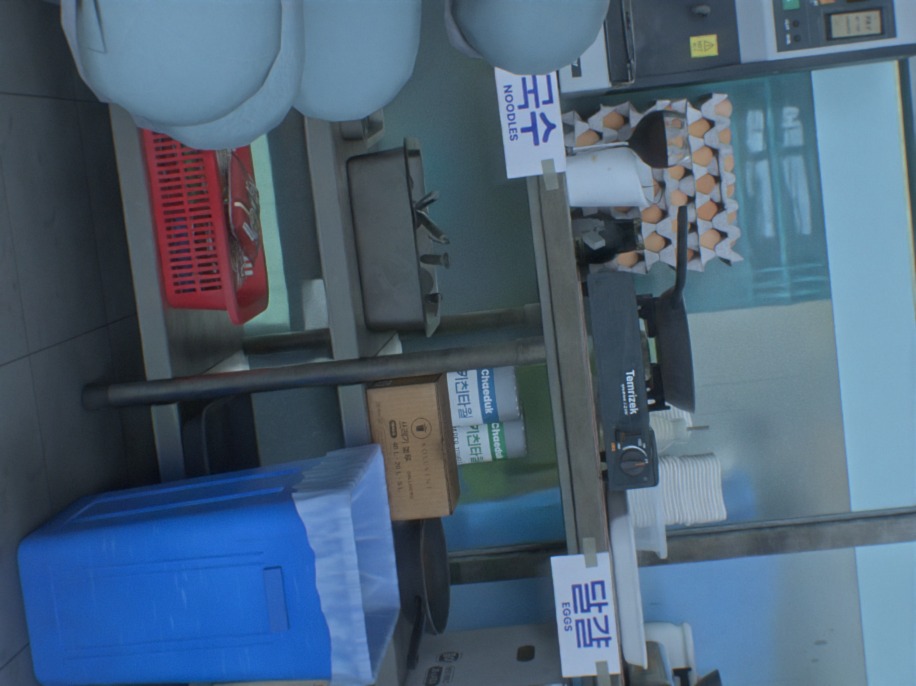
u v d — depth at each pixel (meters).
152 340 2.521
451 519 3.495
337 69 0.144
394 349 2.966
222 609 2.155
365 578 2.501
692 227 2.855
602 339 2.495
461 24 0.160
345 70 0.145
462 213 6.508
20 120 2.394
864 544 3.094
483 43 0.158
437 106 5.856
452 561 3.164
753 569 3.313
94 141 2.760
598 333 2.494
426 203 2.467
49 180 2.498
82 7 0.100
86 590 2.177
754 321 6.473
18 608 2.174
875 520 3.094
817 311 6.450
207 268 2.519
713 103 2.740
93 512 2.315
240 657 2.160
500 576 3.153
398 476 2.535
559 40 0.156
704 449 6.056
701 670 3.367
